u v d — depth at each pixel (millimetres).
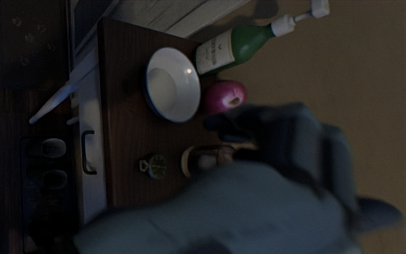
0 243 978
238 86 331
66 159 1147
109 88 317
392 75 242
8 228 998
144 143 334
